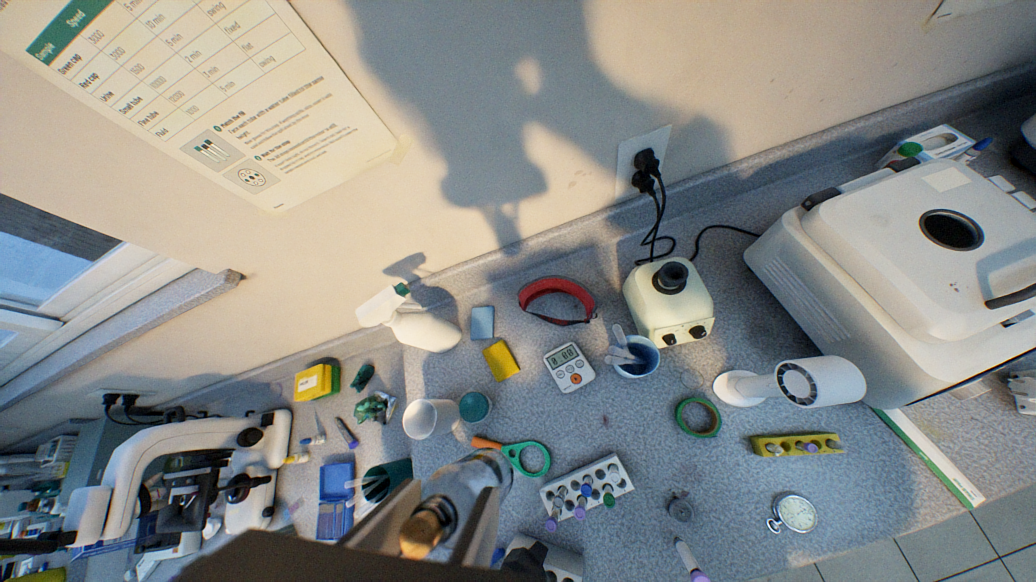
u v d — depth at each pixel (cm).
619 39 26.8
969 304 24.1
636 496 39.7
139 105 20.6
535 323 56.2
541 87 29.4
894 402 31.0
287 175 30.3
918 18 30.0
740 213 53.9
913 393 28.4
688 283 41.8
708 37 28.3
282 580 5.7
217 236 35.0
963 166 29.6
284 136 26.7
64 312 47.7
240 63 20.7
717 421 39.4
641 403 44.9
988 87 41.7
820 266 33.6
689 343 46.7
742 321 45.7
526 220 49.4
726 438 39.7
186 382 73.7
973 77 41.4
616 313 52.4
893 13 29.0
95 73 17.7
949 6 28.7
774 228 38.6
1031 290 20.5
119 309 46.5
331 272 48.2
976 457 30.1
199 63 19.7
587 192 46.7
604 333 51.5
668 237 55.4
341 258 45.7
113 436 71.2
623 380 47.1
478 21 22.9
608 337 50.9
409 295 58.6
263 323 57.1
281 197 32.6
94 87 18.4
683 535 36.3
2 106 16.8
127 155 23.6
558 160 39.1
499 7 22.3
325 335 69.8
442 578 6.1
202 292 39.9
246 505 63.4
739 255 50.5
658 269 44.1
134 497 45.5
